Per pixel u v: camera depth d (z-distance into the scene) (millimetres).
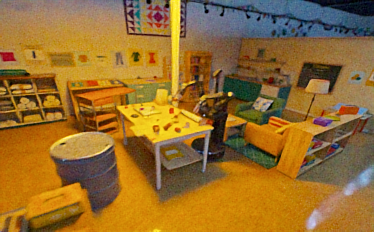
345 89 4739
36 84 4297
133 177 2769
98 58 4749
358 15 10553
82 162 1898
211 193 2526
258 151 3579
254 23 6902
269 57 6198
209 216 2185
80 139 2256
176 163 2698
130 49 5054
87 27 4366
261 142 3305
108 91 3959
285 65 5830
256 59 6610
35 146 3470
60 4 3961
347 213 2296
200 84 2962
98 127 3688
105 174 2130
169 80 5401
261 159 3327
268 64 6283
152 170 2938
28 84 4023
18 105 3996
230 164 3161
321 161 3195
